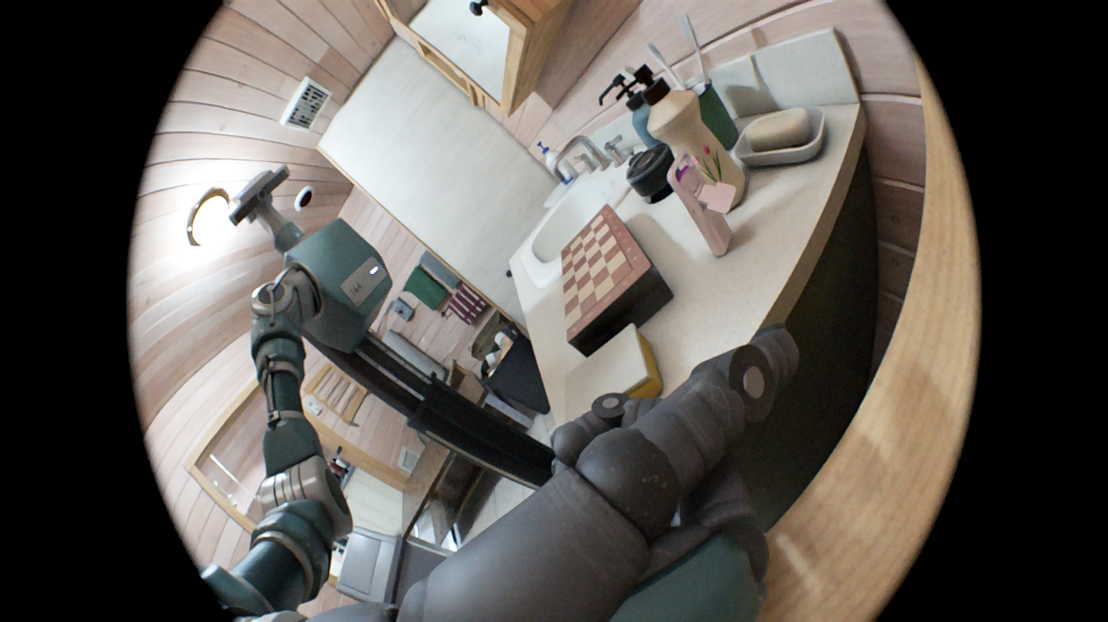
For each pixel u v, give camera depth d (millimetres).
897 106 96
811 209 175
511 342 1713
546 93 851
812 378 265
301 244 413
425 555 973
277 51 544
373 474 1860
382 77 1331
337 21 749
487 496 1742
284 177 399
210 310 894
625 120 634
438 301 2779
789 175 213
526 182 1803
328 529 160
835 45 121
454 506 1677
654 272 262
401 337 2704
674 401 52
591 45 486
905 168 131
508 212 1839
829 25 114
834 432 418
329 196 1932
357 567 759
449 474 2040
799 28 153
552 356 411
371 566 787
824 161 177
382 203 1610
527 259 840
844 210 192
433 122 1532
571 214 980
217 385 973
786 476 369
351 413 2023
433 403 658
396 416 2491
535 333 508
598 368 262
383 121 1438
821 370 269
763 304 183
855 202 195
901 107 90
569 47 542
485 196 1771
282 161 1081
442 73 1434
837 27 106
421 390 654
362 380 572
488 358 1697
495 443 731
